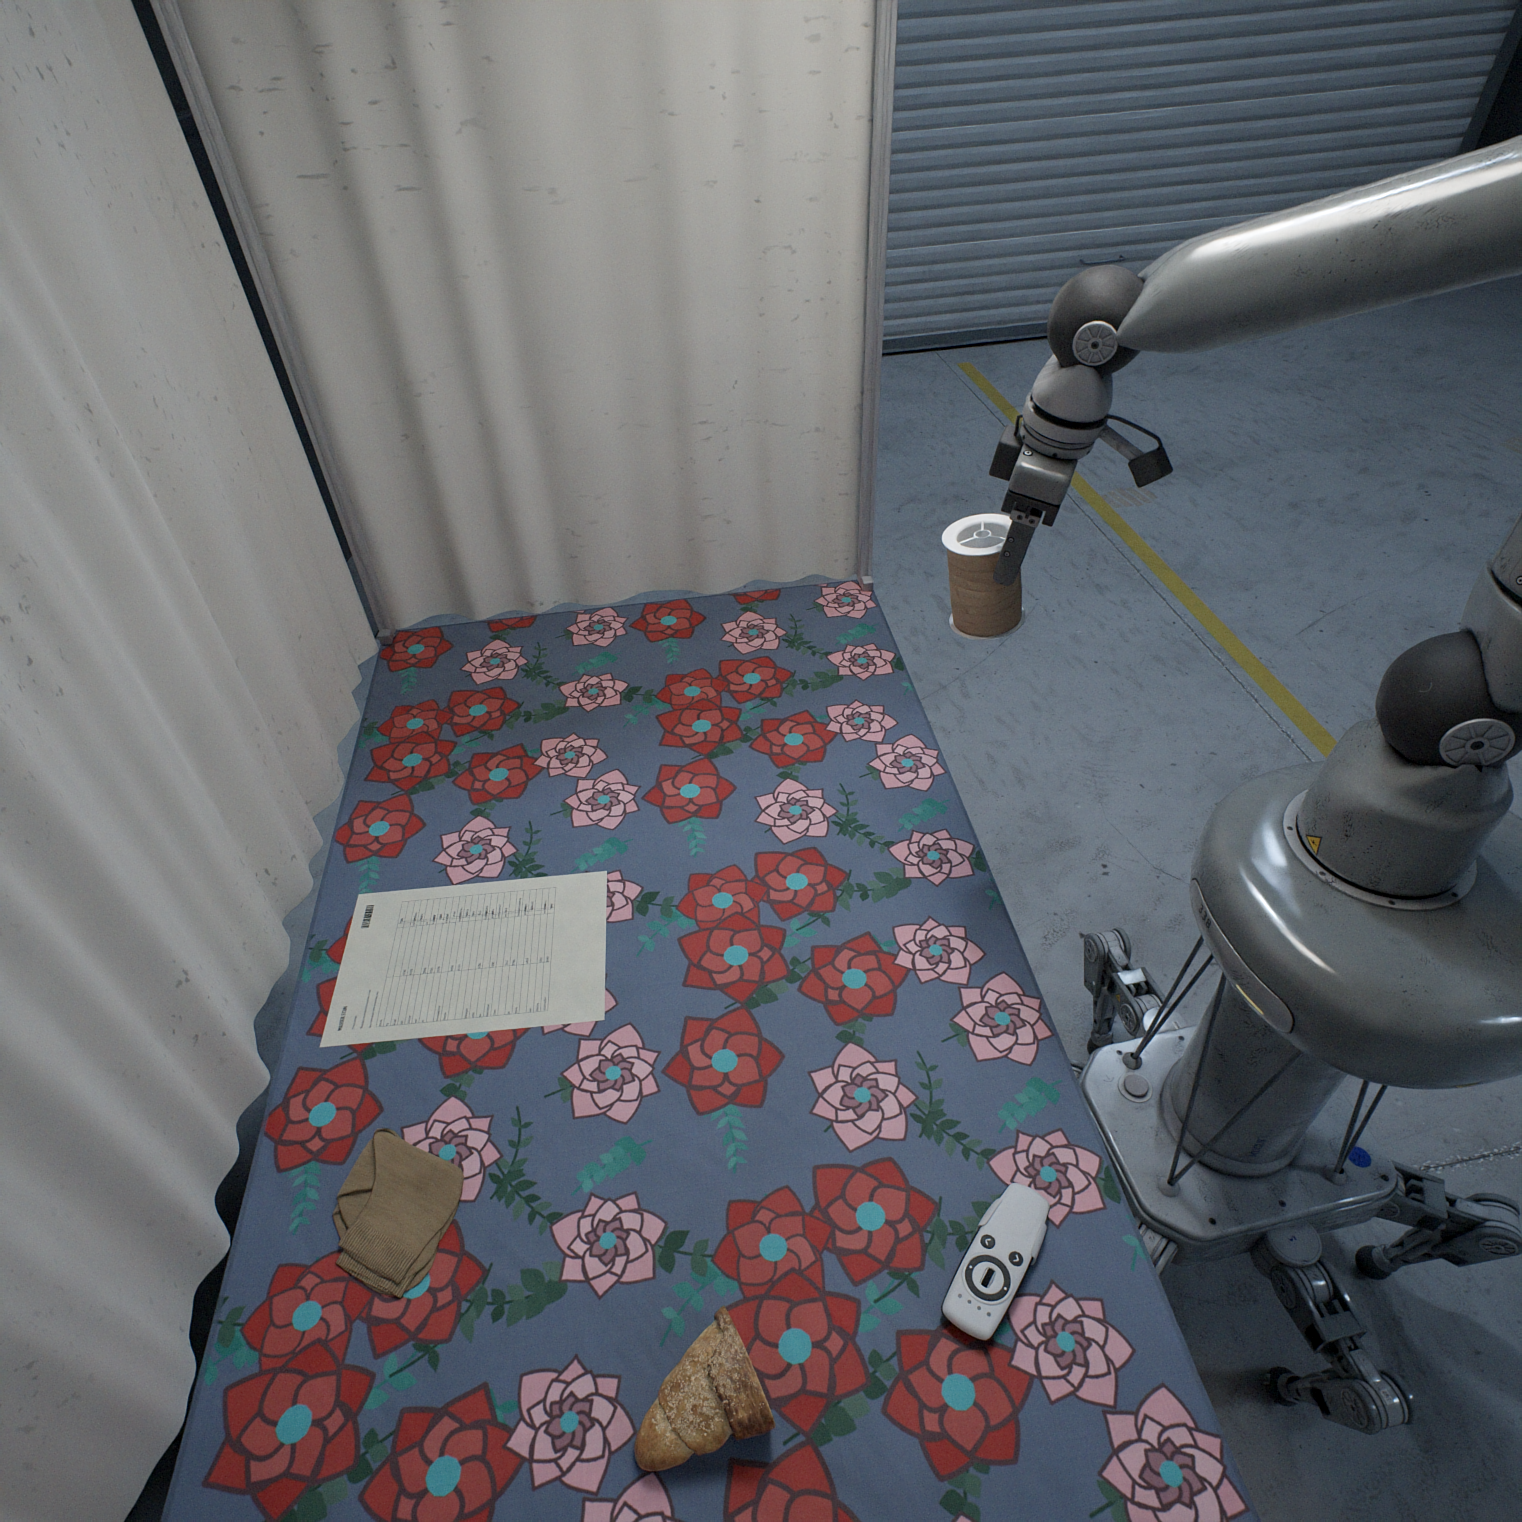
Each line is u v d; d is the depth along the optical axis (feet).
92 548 2.694
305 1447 2.449
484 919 3.687
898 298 13.495
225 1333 2.653
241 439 3.656
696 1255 2.755
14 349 2.410
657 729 4.457
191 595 3.156
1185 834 6.960
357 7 3.475
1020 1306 2.618
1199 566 9.529
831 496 5.007
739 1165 2.944
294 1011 3.418
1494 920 2.924
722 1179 2.914
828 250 4.229
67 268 2.714
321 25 3.478
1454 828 2.763
